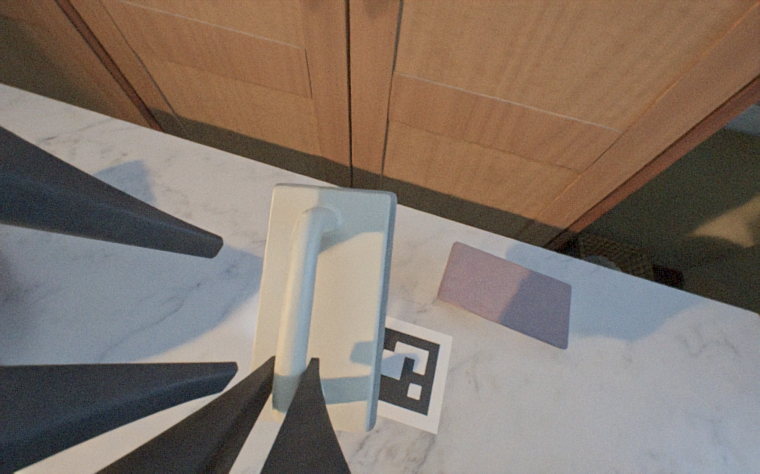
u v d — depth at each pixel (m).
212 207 0.342
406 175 0.500
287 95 0.424
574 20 0.265
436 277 0.326
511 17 0.276
